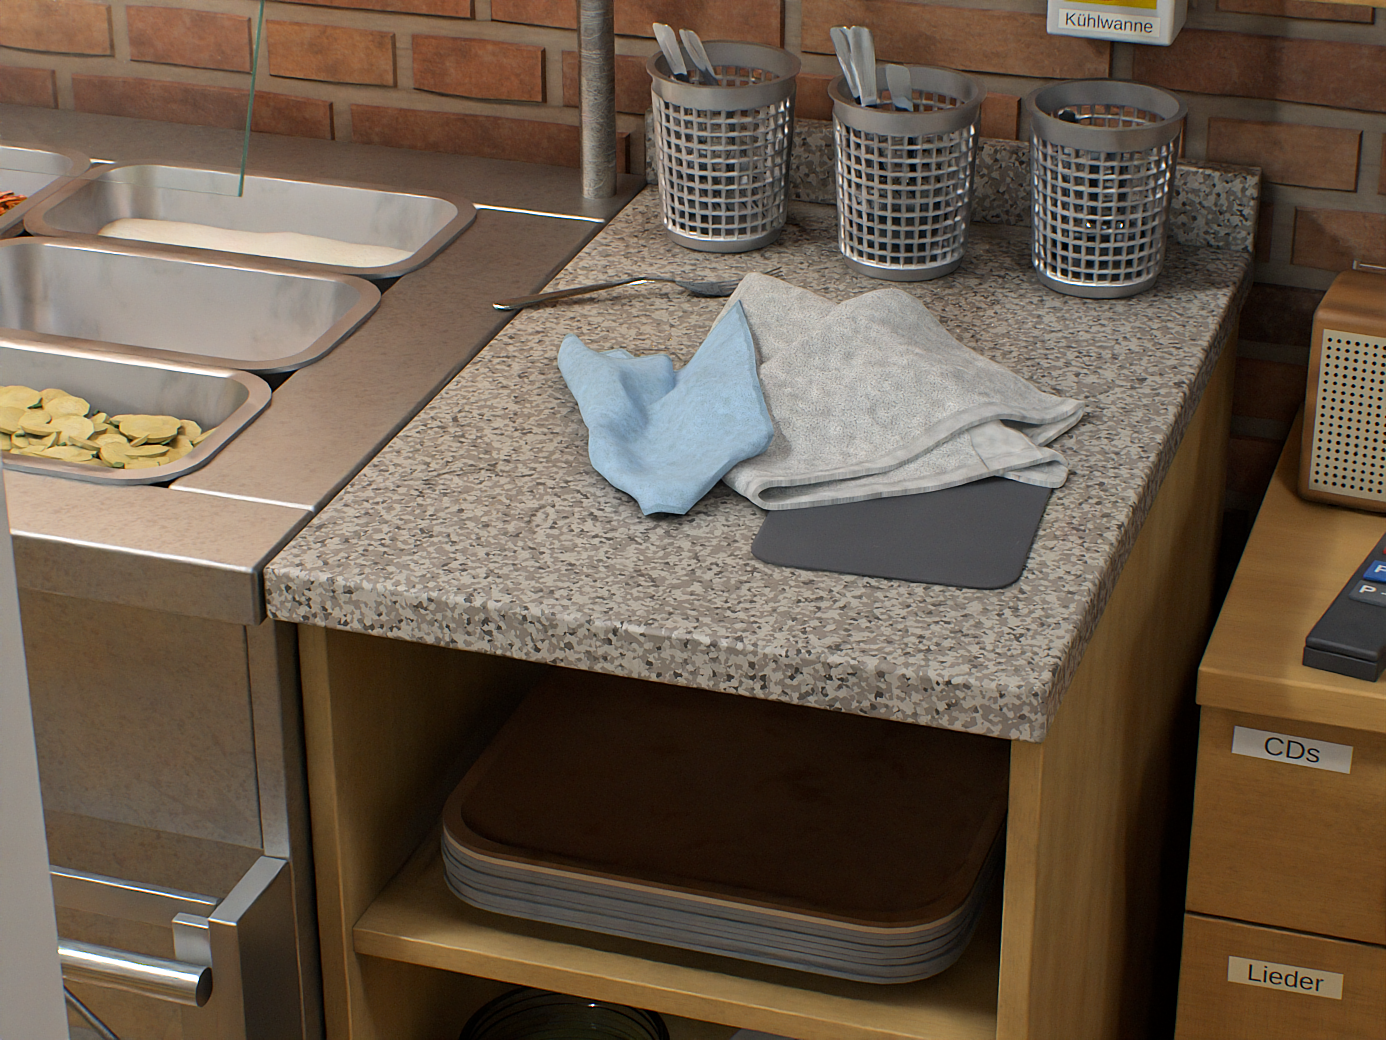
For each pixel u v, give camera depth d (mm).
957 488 1876
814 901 1865
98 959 1869
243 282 2200
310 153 2427
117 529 1835
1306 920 1996
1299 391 2290
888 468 1887
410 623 1772
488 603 1751
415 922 1957
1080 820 1885
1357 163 2201
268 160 2413
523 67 2380
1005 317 2123
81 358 2057
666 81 2177
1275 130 2209
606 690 2134
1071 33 2163
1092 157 2112
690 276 2192
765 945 1878
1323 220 2227
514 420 1972
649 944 1934
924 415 1910
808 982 1897
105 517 1849
